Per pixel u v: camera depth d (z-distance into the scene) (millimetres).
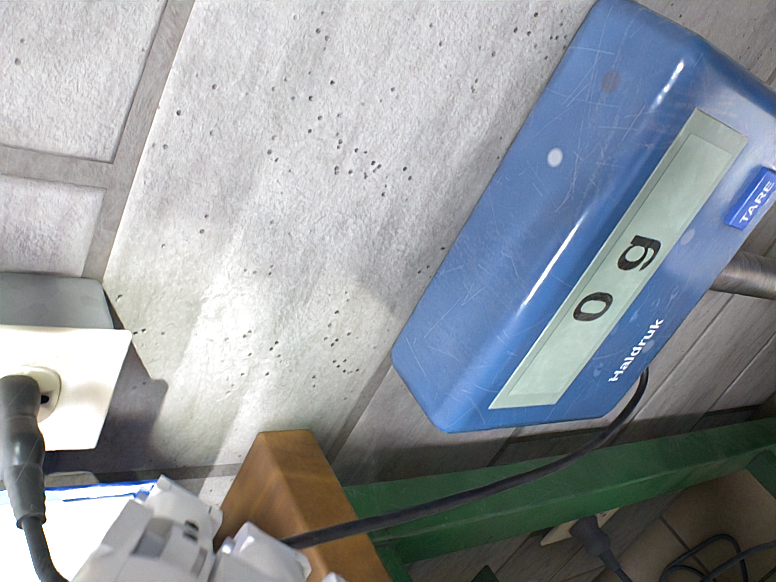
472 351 321
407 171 346
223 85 270
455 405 329
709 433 776
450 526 463
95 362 268
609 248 296
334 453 487
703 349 709
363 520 293
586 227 282
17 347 245
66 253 283
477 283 322
